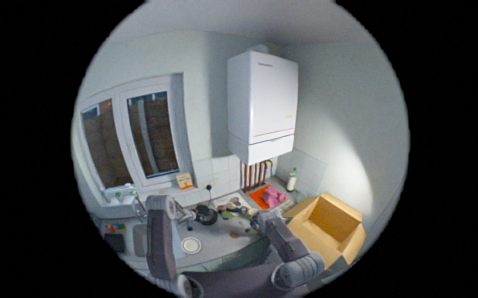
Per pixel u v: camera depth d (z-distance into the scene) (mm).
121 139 747
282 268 233
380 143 509
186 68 748
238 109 852
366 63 454
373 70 426
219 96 938
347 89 671
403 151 314
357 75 561
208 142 1017
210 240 782
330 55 687
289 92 861
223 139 1075
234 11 453
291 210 864
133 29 345
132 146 826
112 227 544
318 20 398
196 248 690
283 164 1421
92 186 557
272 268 296
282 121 914
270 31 715
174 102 913
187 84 794
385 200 423
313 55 816
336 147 854
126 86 652
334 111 816
